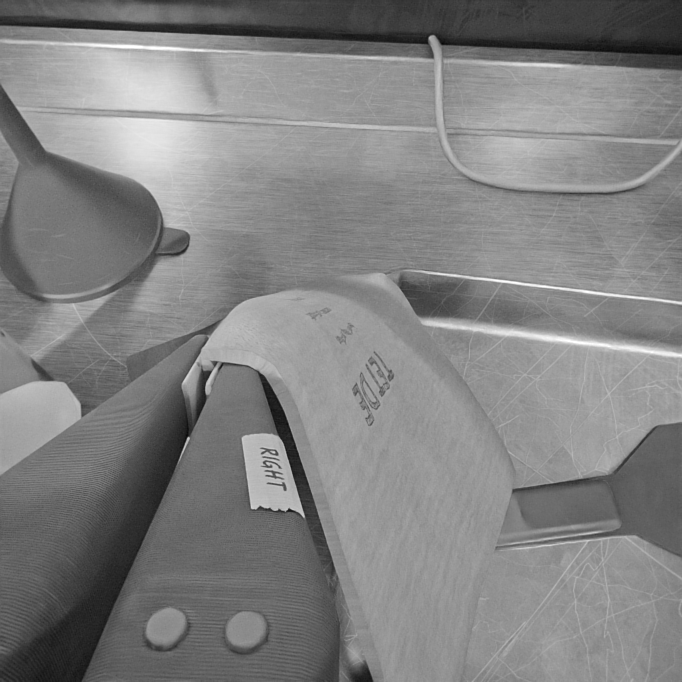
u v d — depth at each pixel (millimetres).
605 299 305
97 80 417
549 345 333
